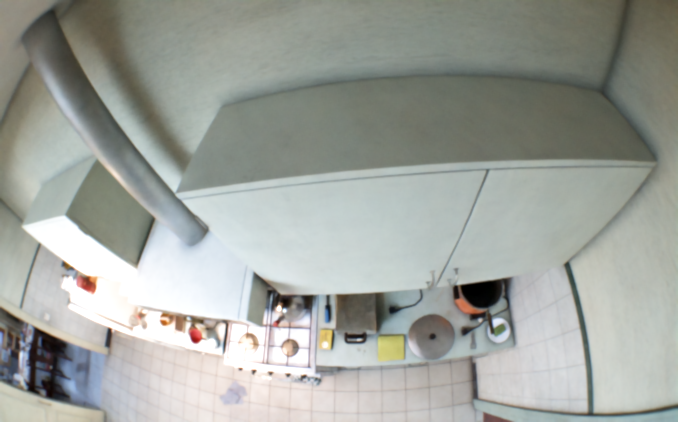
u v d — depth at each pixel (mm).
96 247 705
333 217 493
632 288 384
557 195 419
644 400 179
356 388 1850
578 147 348
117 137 488
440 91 487
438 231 534
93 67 421
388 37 467
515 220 498
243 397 1881
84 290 1161
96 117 410
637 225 385
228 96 585
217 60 498
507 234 549
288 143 453
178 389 1927
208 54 481
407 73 538
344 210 474
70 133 587
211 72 522
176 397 1871
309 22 442
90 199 642
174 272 809
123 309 1460
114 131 475
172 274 805
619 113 393
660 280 271
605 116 390
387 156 395
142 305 752
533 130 387
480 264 697
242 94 584
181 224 773
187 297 744
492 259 670
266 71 536
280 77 551
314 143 441
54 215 545
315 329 1412
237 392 1906
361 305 1323
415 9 408
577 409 476
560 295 779
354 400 1790
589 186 387
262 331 1448
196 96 574
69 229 599
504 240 575
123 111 571
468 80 506
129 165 544
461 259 660
